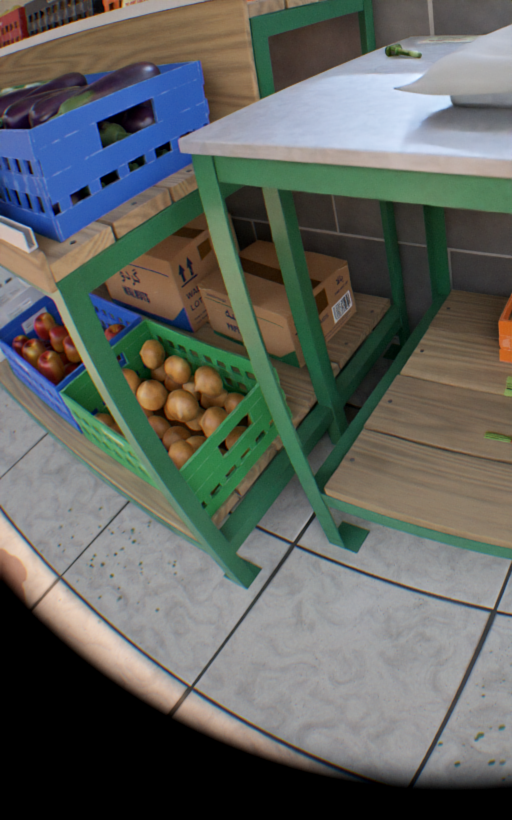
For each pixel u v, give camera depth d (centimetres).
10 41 115.1
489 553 68.3
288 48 122.2
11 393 96.6
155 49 81.4
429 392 96.6
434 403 93.9
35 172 46.9
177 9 76.4
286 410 68.5
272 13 78.8
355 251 139.0
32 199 49.7
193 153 53.5
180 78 66.9
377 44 114.1
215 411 83.7
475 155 42.5
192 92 69.5
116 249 54.7
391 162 45.1
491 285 128.3
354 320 128.3
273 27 79.6
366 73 75.4
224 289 115.3
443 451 83.1
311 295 95.5
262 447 88.9
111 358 53.0
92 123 53.5
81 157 52.3
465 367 102.6
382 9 110.5
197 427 90.6
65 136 49.8
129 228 56.6
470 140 45.8
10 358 95.6
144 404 88.1
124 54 84.8
